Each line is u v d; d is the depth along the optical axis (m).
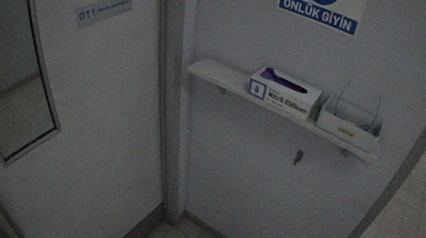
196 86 1.439
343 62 0.944
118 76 1.129
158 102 1.428
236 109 1.355
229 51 1.221
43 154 0.962
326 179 1.225
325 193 1.264
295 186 1.358
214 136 1.536
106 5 0.918
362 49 0.878
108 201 1.427
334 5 0.864
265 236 1.698
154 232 2.026
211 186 1.773
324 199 1.283
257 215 1.642
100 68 1.032
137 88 1.256
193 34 1.278
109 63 1.058
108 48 1.020
